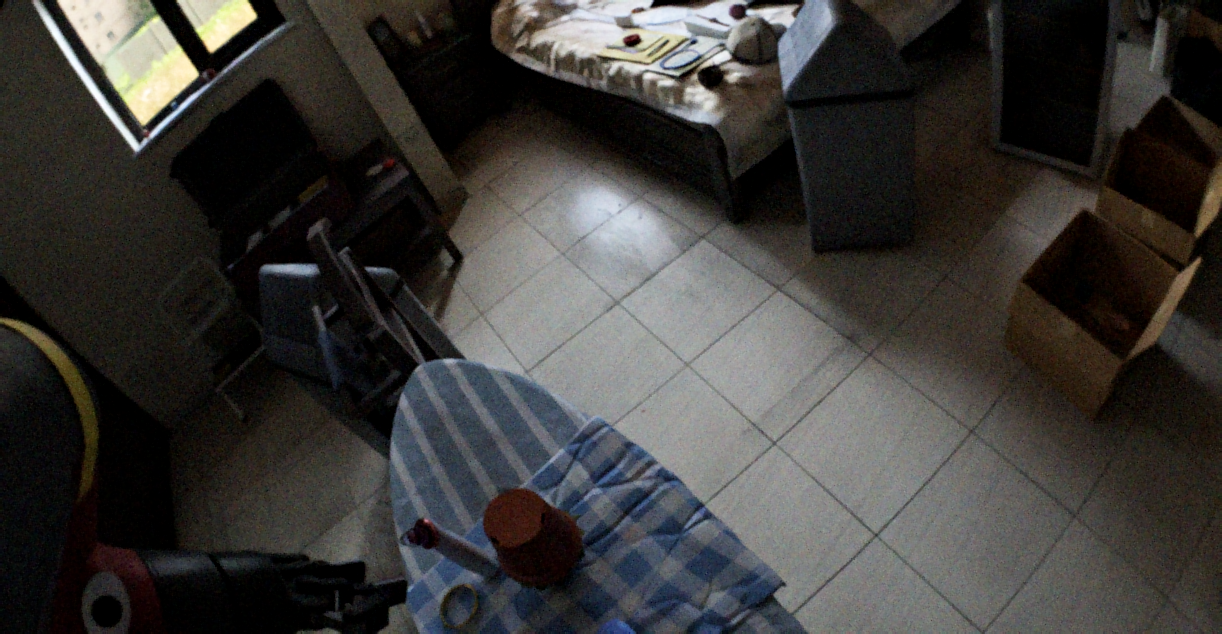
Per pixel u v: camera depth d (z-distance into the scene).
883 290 1.887
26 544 0.070
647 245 2.362
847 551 1.436
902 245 1.969
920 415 1.590
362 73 2.379
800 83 1.558
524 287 2.441
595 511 0.749
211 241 2.467
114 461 2.115
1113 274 1.461
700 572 0.658
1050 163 1.928
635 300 2.206
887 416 1.626
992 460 1.428
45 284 1.947
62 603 0.171
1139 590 1.029
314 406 2.434
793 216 2.214
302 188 2.497
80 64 1.679
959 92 2.372
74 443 0.134
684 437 1.806
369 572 1.836
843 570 1.409
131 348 2.416
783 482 1.617
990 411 1.513
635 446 0.795
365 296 1.145
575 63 2.600
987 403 1.530
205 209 2.299
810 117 1.640
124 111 1.964
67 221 1.913
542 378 2.121
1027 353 1.515
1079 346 1.255
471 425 0.899
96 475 0.209
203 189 2.282
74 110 1.708
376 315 1.102
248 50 2.158
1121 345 1.399
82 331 2.186
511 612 0.694
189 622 0.250
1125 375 1.385
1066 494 1.280
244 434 2.493
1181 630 0.897
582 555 0.691
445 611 0.718
